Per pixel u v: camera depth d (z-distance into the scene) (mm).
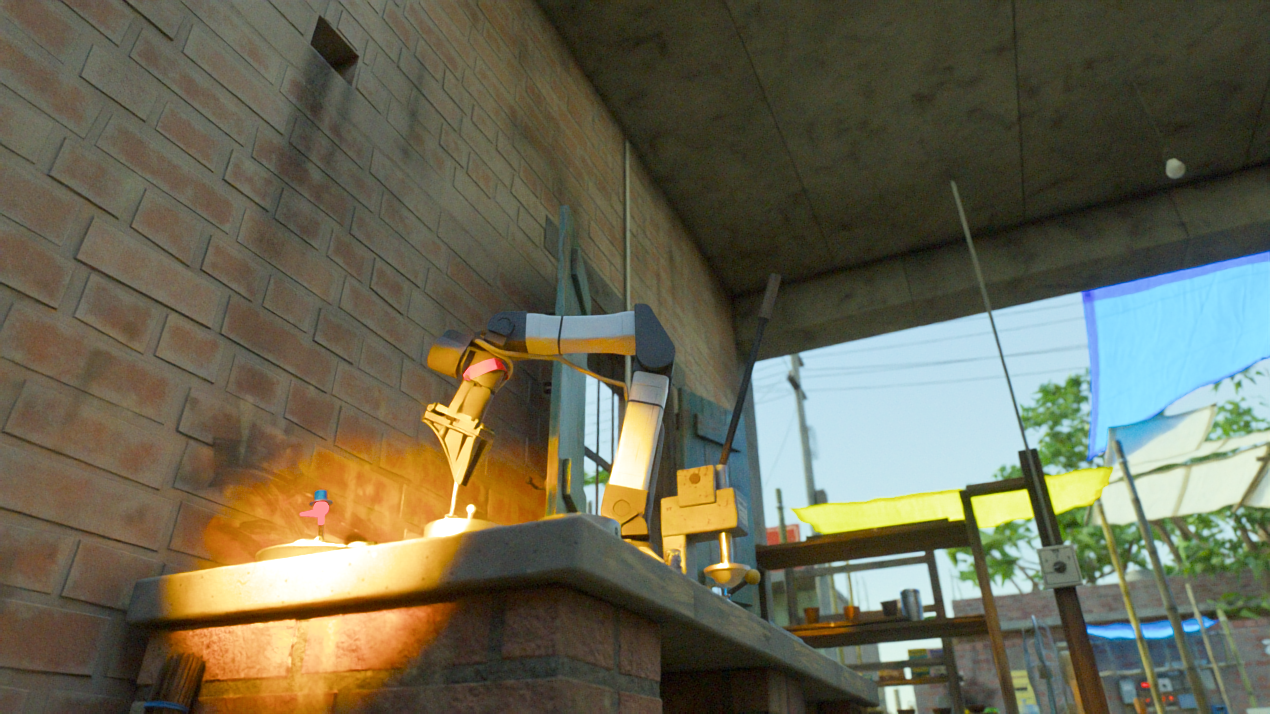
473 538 812
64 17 1115
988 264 3876
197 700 897
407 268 1735
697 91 3148
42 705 899
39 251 1010
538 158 2491
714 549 2884
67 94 1094
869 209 3796
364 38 1780
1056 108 3233
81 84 1118
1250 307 4088
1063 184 3645
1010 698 2669
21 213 1001
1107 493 5938
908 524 3143
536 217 2383
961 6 2805
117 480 1041
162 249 1183
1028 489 2853
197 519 1134
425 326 1751
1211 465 5594
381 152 1744
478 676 763
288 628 888
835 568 4919
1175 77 3090
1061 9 2817
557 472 1756
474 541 810
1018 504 5052
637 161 3425
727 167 3534
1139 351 4382
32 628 906
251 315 1308
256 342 1305
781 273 4260
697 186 3644
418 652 802
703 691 1350
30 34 1063
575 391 2084
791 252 4095
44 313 1002
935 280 3959
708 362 3736
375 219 1674
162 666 888
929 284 3963
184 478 1130
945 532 3093
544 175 2504
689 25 2874
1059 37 2924
